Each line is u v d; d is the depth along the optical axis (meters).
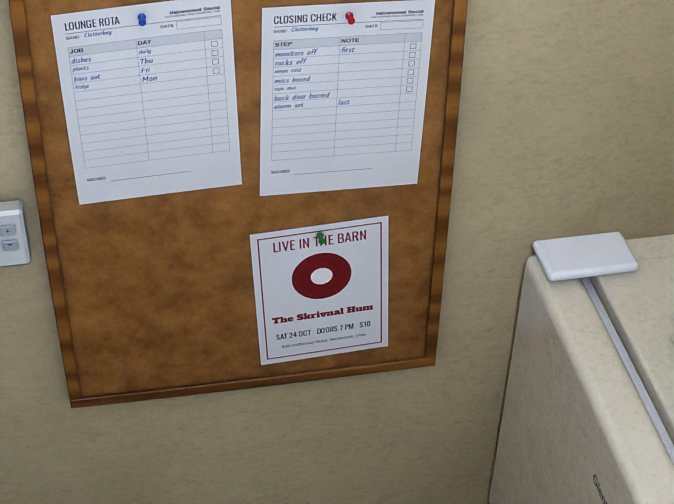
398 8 1.374
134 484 1.798
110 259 1.519
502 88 1.482
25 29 1.299
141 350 1.621
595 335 1.250
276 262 1.569
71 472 1.759
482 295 1.688
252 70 1.391
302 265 1.580
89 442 1.727
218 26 1.347
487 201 1.587
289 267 1.578
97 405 1.661
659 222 1.665
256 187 1.492
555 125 1.531
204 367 1.660
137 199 1.471
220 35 1.354
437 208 1.560
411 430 1.832
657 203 1.643
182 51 1.358
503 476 1.516
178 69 1.371
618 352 1.239
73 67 1.344
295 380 1.699
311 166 1.487
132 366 1.635
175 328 1.608
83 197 1.454
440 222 1.572
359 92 1.434
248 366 1.673
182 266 1.546
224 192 1.488
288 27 1.364
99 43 1.332
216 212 1.505
